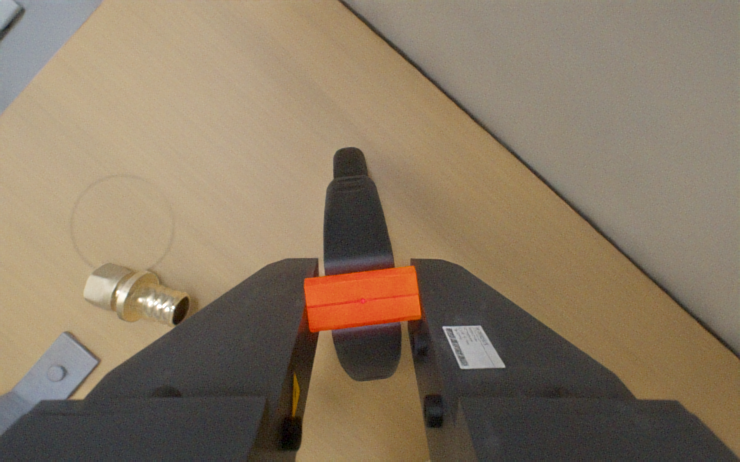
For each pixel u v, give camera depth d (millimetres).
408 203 256
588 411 61
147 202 252
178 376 78
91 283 227
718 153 144
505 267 258
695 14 110
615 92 156
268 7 252
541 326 96
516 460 53
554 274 259
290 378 83
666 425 58
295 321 96
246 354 84
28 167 249
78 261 251
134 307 228
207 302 253
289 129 254
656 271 260
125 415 59
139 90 251
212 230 253
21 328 250
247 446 54
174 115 252
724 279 209
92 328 252
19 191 249
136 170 251
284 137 254
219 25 252
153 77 251
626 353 261
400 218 256
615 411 61
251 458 54
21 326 250
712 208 171
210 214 253
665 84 136
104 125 250
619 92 154
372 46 254
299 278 118
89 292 227
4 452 53
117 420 58
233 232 253
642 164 180
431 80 269
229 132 253
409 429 258
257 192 253
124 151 251
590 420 59
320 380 256
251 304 104
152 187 252
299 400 95
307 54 253
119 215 251
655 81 138
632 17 124
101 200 251
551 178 260
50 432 56
